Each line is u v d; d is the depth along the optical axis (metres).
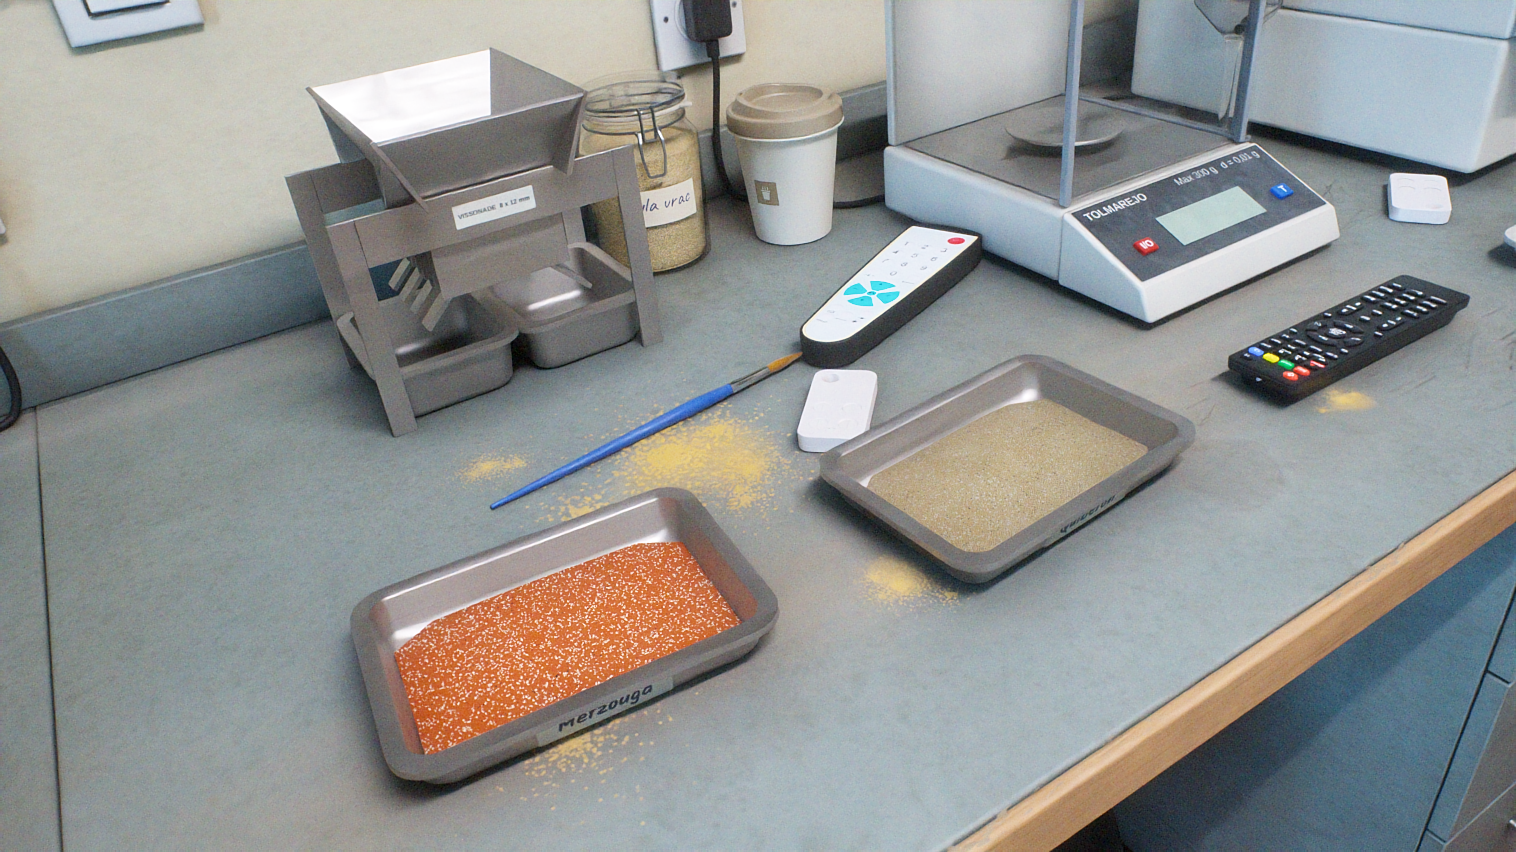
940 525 0.532
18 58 0.668
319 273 0.710
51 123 0.691
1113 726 0.426
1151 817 1.310
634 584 0.514
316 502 0.610
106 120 0.706
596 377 0.705
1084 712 0.433
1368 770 0.993
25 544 0.601
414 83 0.708
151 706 0.484
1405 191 0.817
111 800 0.440
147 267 0.756
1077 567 0.507
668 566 0.523
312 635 0.514
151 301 0.752
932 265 0.754
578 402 0.679
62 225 0.718
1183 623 0.470
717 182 0.961
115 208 0.730
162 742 0.464
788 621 0.493
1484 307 0.680
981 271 0.789
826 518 0.556
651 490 0.548
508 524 0.576
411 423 0.665
